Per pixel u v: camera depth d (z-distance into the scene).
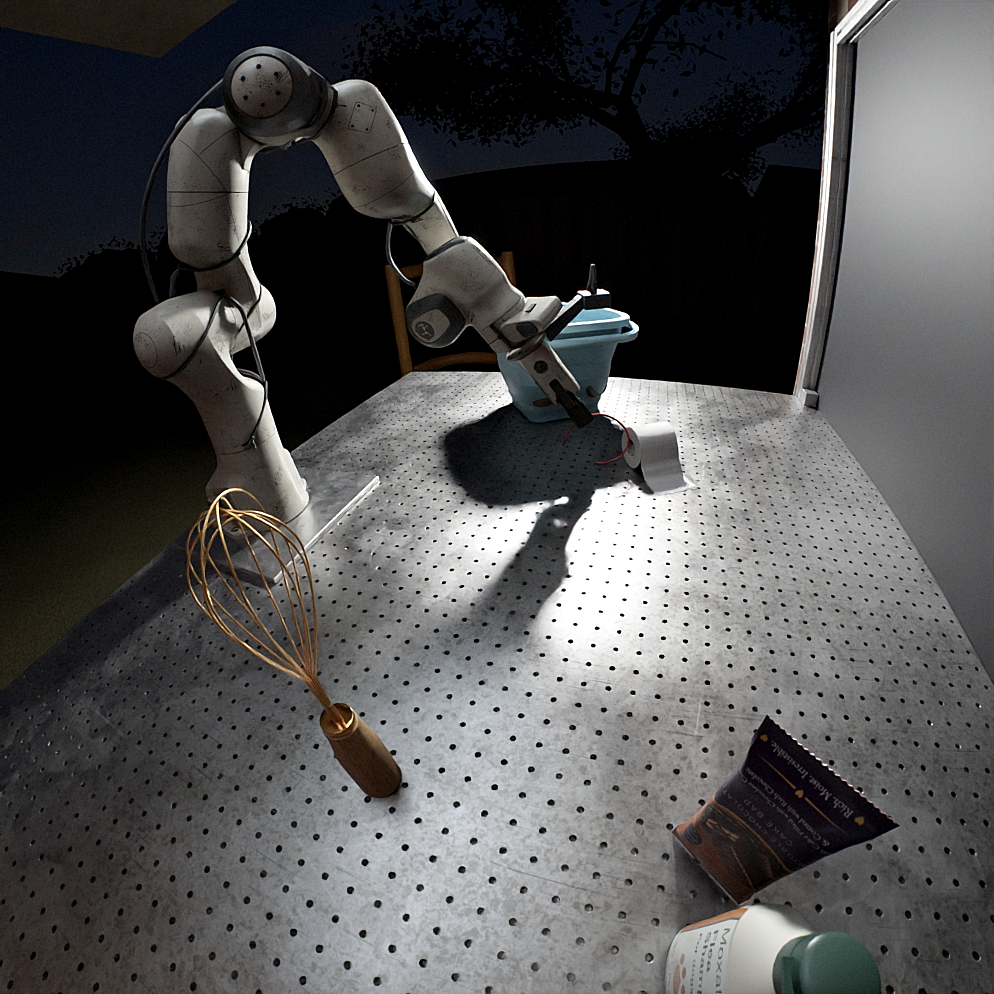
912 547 0.491
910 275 0.497
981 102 0.276
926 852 0.199
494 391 1.154
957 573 0.387
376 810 0.307
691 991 0.136
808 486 0.655
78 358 5.599
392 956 0.208
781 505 0.618
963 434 0.395
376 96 0.404
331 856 0.270
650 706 0.374
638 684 0.397
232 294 0.521
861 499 0.606
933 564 0.440
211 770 0.328
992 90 0.256
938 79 0.333
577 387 0.644
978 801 0.213
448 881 0.256
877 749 0.282
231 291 0.519
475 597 0.523
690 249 5.165
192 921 0.212
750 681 0.376
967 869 0.178
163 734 0.357
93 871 0.227
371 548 0.620
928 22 0.316
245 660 0.449
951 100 0.322
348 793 0.320
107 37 0.971
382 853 0.275
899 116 0.440
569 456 0.808
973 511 0.370
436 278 0.562
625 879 0.245
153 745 0.344
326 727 0.265
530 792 0.316
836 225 0.737
